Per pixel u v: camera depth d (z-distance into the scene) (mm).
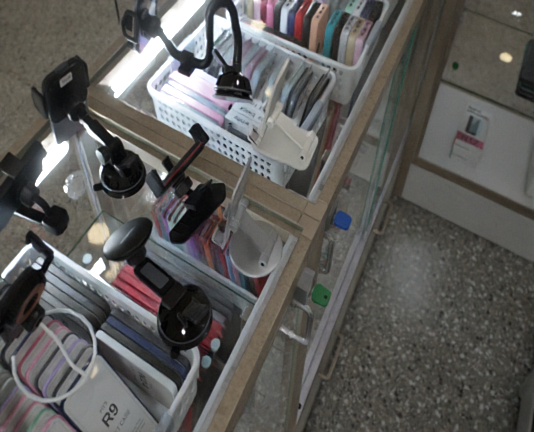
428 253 1883
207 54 833
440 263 1861
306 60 1060
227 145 961
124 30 849
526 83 1634
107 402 659
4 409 612
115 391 668
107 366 664
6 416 613
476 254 1888
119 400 670
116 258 599
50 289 755
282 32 1140
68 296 759
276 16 1172
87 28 2589
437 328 1715
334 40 1132
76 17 2639
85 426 635
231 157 989
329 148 1365
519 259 1881
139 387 755
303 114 1025
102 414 652
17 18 2624
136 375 727
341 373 1616
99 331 722
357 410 1554
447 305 1765
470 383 1613
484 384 1612
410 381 1610
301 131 797
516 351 1677
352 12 1168
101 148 698
